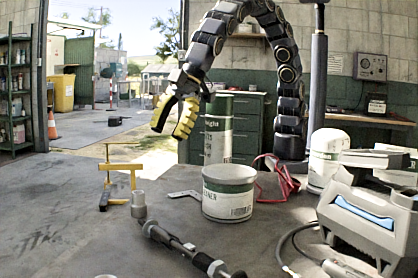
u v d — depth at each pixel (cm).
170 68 1416.8
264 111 286.7
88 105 1023.7
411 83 274.4
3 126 437.3
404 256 31.4
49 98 830.7
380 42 275.9
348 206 41.3
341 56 288.8
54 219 230.5
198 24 319.1
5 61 416.1
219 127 75.1
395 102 282.4
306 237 50.2
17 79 414.6
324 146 66.1
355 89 291.5
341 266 37.0
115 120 639.6
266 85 313.6
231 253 46.0
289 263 42.8
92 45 886.1
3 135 424.2
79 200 271.4
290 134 92.8
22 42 402.0
